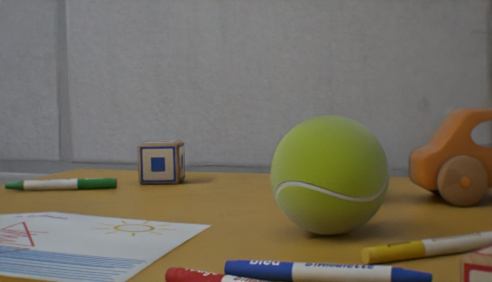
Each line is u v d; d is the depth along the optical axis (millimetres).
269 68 827
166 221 535
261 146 838
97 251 439
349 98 799
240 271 380
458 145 564
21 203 623
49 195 661
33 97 936
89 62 904
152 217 551
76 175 786
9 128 953
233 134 848
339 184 445
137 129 889
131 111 890
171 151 702
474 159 554
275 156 470
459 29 755
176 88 867
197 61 856
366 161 450
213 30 846
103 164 911
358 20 789
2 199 646
